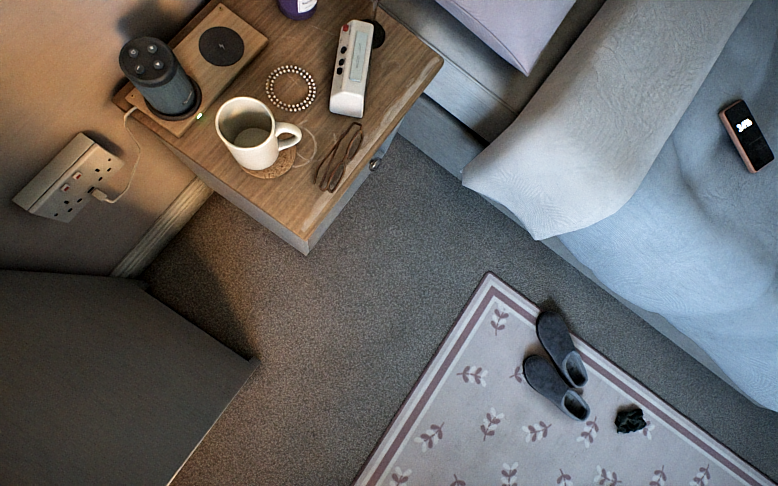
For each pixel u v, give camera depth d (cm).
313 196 61.2
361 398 114.6
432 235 125.3
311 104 63.1
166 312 94.4
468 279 125.6
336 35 65.4
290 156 60.7
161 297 108.0
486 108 84.0
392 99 65.8
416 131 111.5
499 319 125.3
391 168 125.6
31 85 47.4
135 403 49.9
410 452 114.7
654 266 82.3
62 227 69.1
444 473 115.8
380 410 115.2
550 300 130.1
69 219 63.8
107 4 49.2
